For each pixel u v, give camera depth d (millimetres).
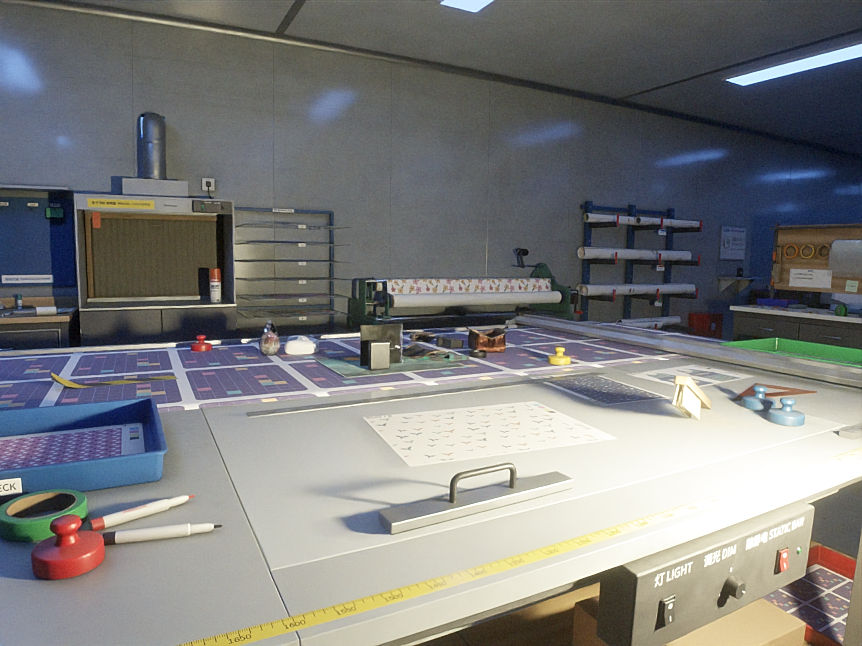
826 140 7145
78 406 1051
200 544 648
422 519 699
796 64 4378
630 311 6052
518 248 5116
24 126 3474
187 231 3860
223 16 3774
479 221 5125
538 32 4019
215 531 680
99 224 3257
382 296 4767
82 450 926
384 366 1666
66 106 3570
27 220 3530
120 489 792
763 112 5943
